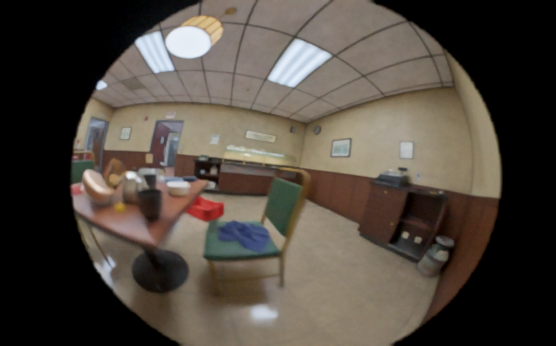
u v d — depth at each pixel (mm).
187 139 2820
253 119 3493
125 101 1132
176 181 545
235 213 1970
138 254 417
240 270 779
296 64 1348
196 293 402
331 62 1155
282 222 669
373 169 1948
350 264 946
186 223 1257
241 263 870
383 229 1216
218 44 770
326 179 3079
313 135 3757
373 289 542
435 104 731
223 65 1307
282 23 508
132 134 1861
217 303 386
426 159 1069
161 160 3055
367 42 548
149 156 618
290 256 1086
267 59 1249
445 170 787
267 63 1352
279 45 928
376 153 1899
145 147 2219
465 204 435
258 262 930
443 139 772
